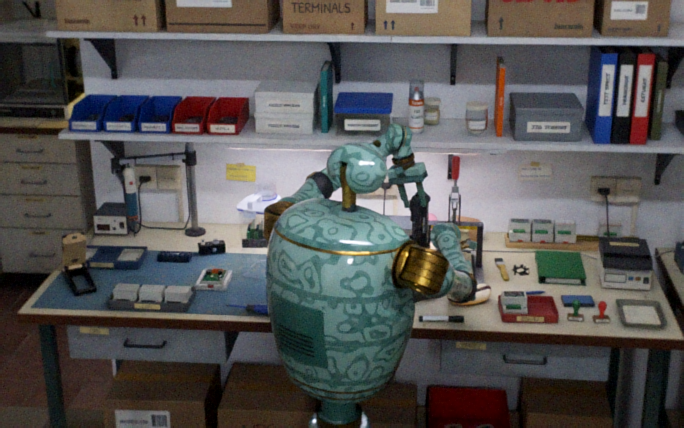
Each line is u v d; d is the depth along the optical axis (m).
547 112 3.199
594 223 3.581
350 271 2.393
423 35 3.141
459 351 2.997
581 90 3.417
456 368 3.018
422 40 3.125
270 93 3.288
